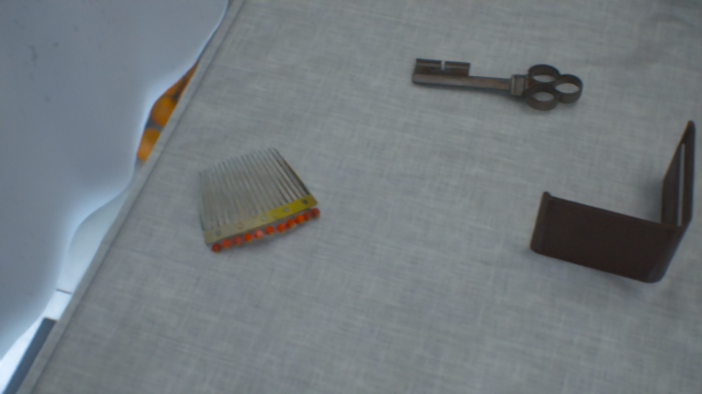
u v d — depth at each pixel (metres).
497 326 0.618
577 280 0.635
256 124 0.724
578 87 0.725
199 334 0.622
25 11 0.533
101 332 0.626
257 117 0.728
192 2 0.732
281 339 0.618
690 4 0.782
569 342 0.609
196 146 0.714
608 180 0.682
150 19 0.690
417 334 0.617
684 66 0.743
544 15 0.781
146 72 0.714
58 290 1.483
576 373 0.597
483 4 0.791
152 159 0.708
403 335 0.616
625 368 0.598
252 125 0.724
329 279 0.643
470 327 0.618
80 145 0.631
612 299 0.626
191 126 0.725
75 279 1.494
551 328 0.616
